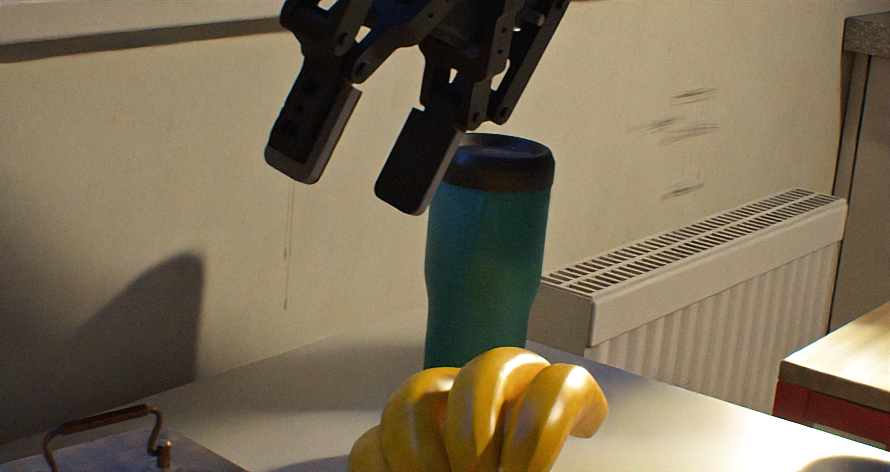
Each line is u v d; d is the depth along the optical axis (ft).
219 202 3.678
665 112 5.327
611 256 4.952
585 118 4.915
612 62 4.970
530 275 3.560
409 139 2.081
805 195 5.983
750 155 5.950
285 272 3.927
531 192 3.492
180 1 3.268
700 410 3.746
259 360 3.807
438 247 3.548
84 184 3.328
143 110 3.417
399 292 4.334
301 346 3.927
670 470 3.393
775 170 6.168
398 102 4.137
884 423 3.818
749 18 5.683
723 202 5.851
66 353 3.395
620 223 5.250
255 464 3.236
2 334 3.237
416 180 2.068
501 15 1.961
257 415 3.481
